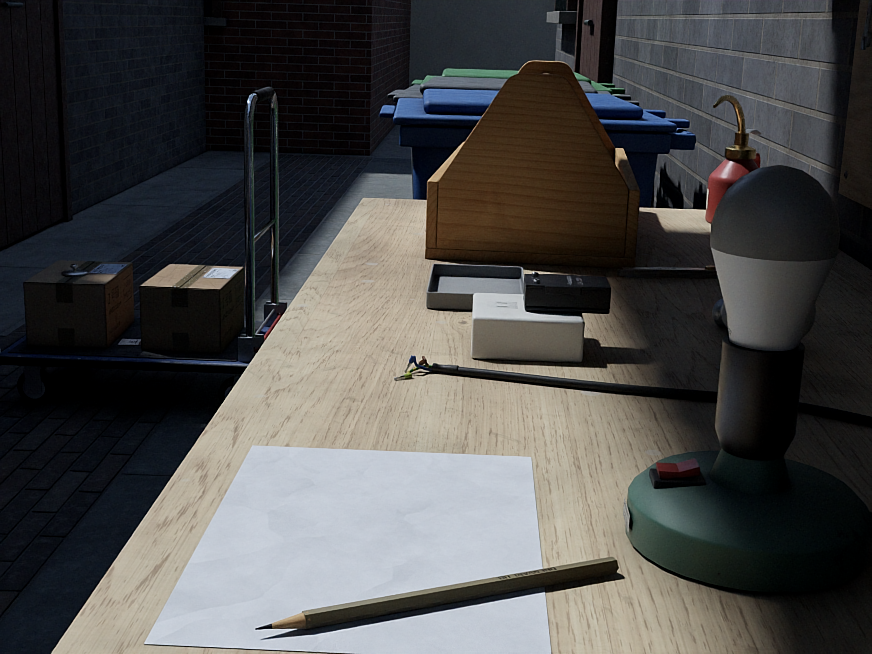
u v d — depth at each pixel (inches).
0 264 197.49
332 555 22.88
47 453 115.04
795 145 66.49
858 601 21.73
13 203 211.67
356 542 23.48
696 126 97.39
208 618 20.37
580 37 202.67
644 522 23.05
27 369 127.31
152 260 204.51
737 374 22.70
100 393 133.24
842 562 22.08
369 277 47.29
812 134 63.16
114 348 129.01
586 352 37.53
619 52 155.08
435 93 90.66
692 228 60.97
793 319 22.23
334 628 20.17
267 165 335.20
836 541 21.97
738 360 22.64
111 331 130.12
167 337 127.99
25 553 93.96
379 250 52.78
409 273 48.25
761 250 21.57
